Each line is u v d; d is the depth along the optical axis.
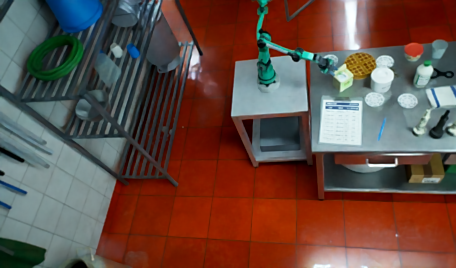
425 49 1.967
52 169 2.246
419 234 2.257
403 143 1.716
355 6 3.432
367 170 2.263
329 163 2.421
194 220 2.686
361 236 2.335
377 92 1.898
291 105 2.057
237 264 2.438
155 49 3.012
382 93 1.889
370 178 2.298
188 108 3.281
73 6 1.969
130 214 2.850
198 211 2.717
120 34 2.666
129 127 3.165
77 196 2.466
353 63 1.991
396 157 1.772
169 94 3.184
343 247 2.328
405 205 2.368
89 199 2.592
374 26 3.243
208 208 2.709
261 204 2.621
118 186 2.965
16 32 2.011
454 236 2.202
